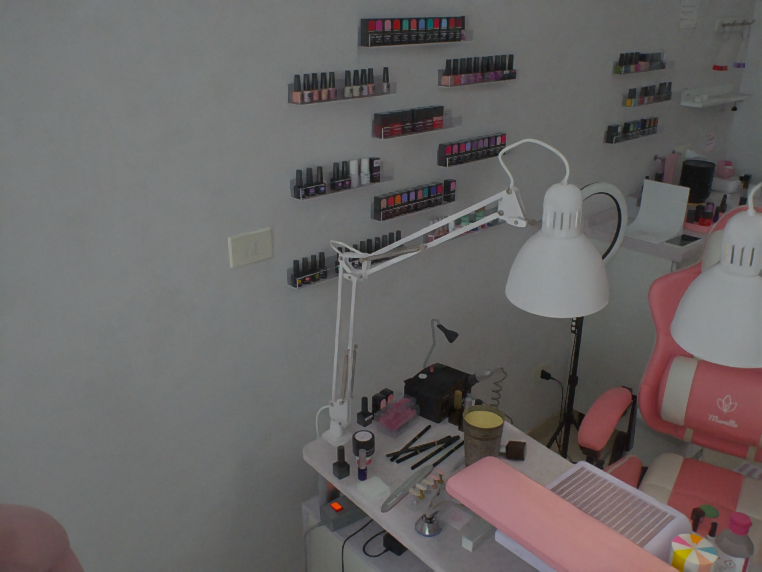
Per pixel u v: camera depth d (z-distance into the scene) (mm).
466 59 2041
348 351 1547
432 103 1997
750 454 1990
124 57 1381
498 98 2188
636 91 2742
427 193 2037
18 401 1432
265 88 1615
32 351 1422
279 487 2018
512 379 2724
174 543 1814
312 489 2117
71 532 1600
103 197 1431
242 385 1818
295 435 2002
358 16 1736
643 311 2667
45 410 1476
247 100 1592
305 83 1650
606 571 1097
